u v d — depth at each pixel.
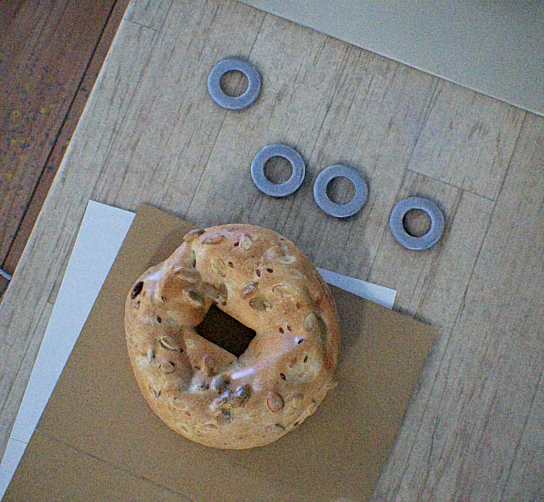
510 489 0.635
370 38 0.684
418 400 0.644
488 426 0.642
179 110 0.674
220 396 0.610
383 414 0.640
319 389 0.618
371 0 0.689
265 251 0.628
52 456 0.630
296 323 0.620
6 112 1.578
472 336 0.652
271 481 0.631
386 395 0.642
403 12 0.688
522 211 0.667
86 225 0.658
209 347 0.621
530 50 0.685
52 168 1.564
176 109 0.674
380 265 0.659
